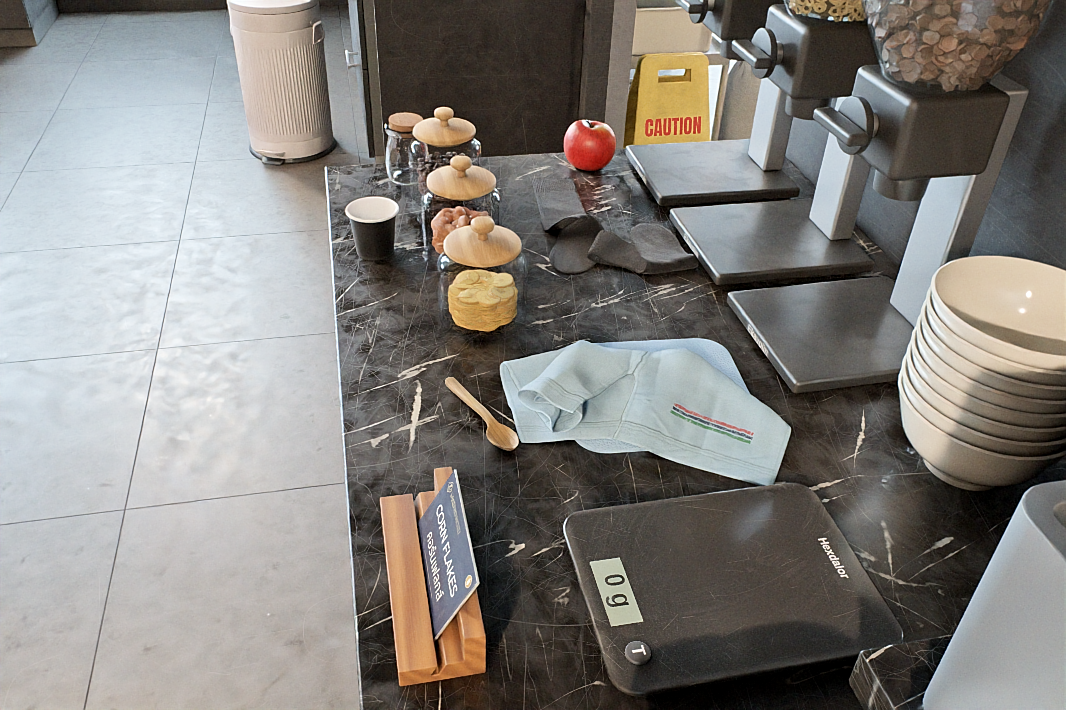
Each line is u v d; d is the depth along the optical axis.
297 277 2.736
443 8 2.260
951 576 0.713
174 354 2.408
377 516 0.748
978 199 0.862
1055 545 0.354
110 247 2.848
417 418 0.849
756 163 1.285
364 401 0.867
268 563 1.848
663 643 0.634
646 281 1.058
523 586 0.693
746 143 1.342
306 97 3.275
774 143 1.239
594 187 1.254
